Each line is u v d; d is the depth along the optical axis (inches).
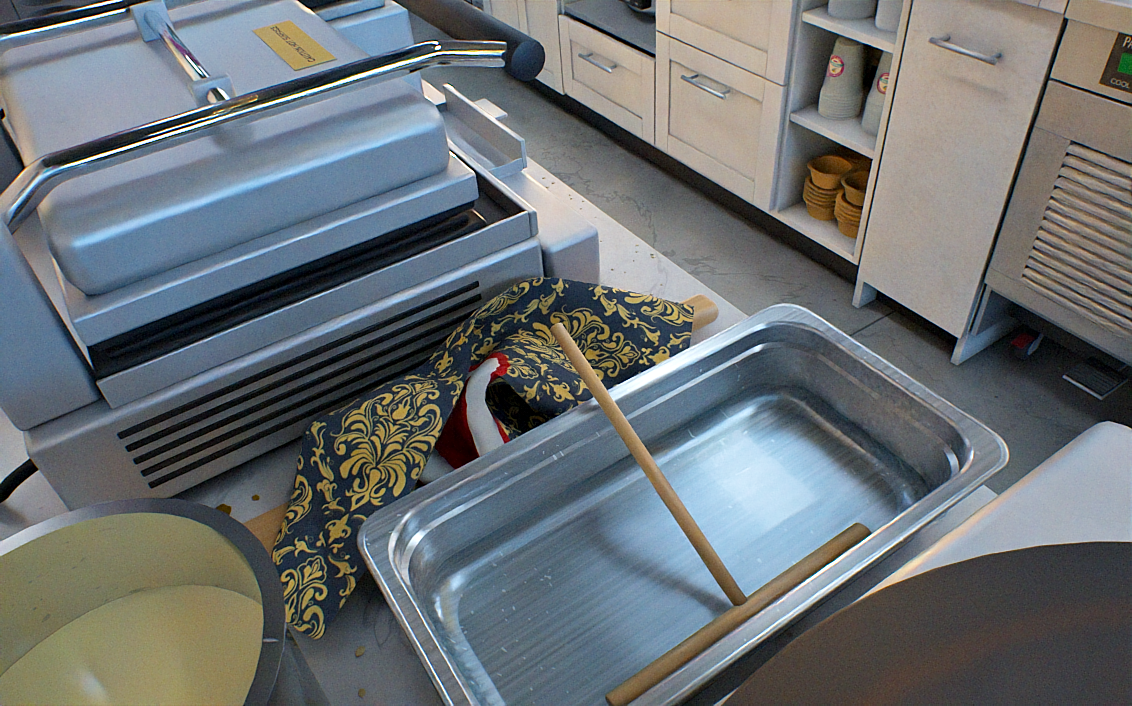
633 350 22.43
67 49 24.41
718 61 83.71
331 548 18.54
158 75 22.37
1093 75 53.47
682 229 93.85
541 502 19.71
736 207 95.18
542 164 107.53
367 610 18.77
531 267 23.26
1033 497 13.81
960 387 72.23
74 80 22.54
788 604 15.36
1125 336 58.76
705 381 21.08
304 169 18.70
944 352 75.67
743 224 93.71
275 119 19.75
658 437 21.06
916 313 78.25
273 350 20.09
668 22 87.88
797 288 84.23
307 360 20.72
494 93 124.88
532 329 23.56
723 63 83.20
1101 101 53.70
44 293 17.55
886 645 10.40
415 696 17.18
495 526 19.20
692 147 93.32
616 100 102.90
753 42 78.87
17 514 21.62
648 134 99.45
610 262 28.35
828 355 21.09
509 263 22.72
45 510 21.66
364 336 21.30
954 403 70.86
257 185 18.29
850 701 9.90
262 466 22.31
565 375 21.23
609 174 104.38
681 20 85.98
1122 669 9.97
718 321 25.57
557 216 24.51
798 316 21.54
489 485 18.59
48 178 17.01
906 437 19.69
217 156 18.50
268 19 25.13
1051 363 73.66
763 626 15.07
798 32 74.31
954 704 9.78
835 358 20.91
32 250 24.13
